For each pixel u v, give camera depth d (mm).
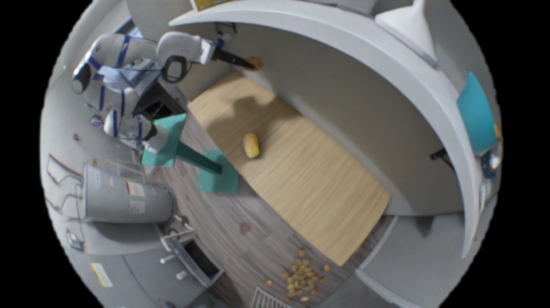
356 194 467
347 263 963
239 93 709
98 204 320
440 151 150
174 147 616
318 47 293
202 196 1385
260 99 678
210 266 1044
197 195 1391
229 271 1028
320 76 376
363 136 407
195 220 1276
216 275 864
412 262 347
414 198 309
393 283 333
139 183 959
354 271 896
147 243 830
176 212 1306
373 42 51
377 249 913
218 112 669
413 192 306
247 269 1041
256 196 1360
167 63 264
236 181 1421
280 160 548
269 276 997
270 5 95
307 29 77
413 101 52
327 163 528
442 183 161
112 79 852
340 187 486
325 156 540
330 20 65
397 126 262
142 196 882
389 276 449
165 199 1221
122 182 698
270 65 517
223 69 766
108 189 482
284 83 550
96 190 339
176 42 233
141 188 927
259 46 459
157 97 1285
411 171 284
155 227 1153
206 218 1285
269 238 1180
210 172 1361
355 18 79
